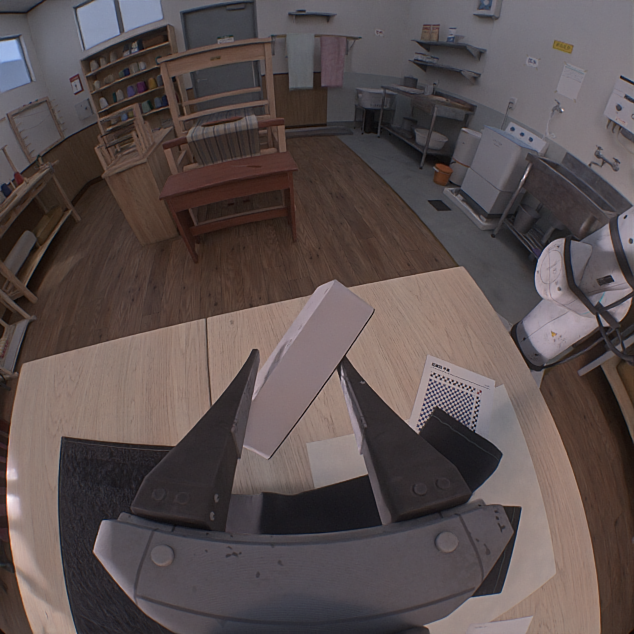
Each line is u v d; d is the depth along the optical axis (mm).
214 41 1845
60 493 231
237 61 1103
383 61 2461
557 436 307
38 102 1158
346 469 313
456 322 453
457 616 159
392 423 91
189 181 1173
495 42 1137
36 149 1424
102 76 1559
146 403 356
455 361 406
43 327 1241
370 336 436
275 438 137
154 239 1676
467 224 1863
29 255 1477
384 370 400
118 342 420
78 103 1641
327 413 361
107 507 242
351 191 2068
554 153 1259
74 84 1419
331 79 2476
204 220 1836
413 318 458
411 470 67
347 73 2585
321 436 341
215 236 1709
